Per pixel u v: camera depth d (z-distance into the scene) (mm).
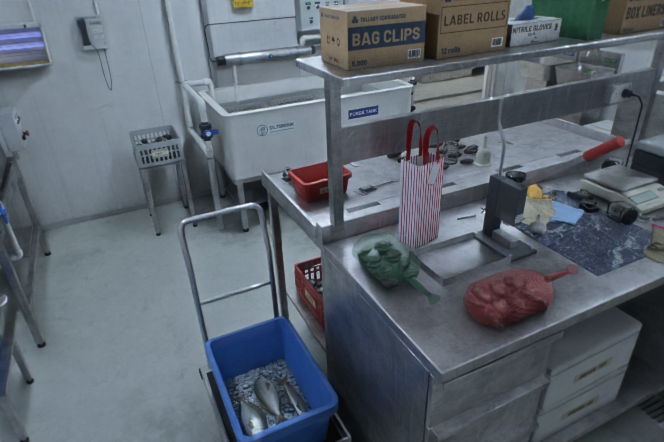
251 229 3685
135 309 2881
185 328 2716
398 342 1373
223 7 3674
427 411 1317
